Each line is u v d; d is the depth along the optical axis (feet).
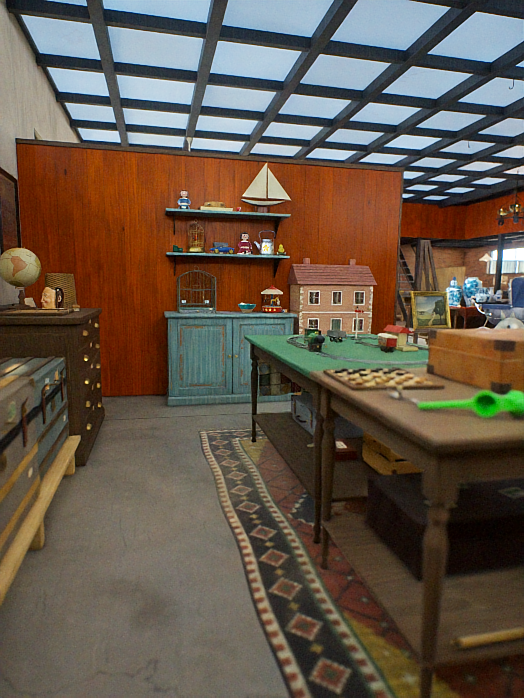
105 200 13.767
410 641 3.767
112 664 4.306
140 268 14.259
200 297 14.790
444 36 13.431
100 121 21.907
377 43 14.630
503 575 4.656
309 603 5.150
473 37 14.202
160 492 7.896
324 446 5.536
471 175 30.010
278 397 14.250
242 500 7.607
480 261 49.093
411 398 4.284
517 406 3.618
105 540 6.392
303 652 4.458
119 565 5.827
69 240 13.704
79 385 8.806
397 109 20.003
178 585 5.454
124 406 13.448
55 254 13.673
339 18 12.605
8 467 4.970
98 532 6.595
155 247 14.270
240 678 4.172
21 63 13.769
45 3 12.619
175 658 4.386
